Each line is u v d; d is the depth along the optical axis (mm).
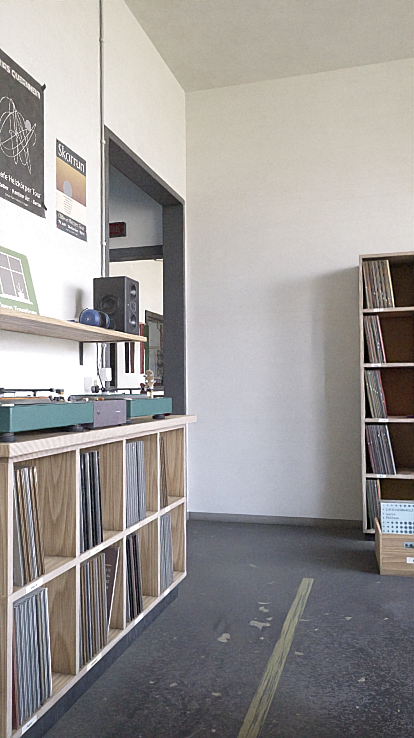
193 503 4616
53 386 2758
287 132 4492
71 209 2946
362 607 2761
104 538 2123
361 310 3956
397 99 4281
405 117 4263
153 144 4039
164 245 4628
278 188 4499
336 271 4365
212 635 2461
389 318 4246
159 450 2611
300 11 3726
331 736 1752
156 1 3618
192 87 4642
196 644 2377
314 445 4376
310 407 4391
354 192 4346
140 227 4798
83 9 3111
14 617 1586
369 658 2247
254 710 1892
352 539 3984
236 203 4586
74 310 2959
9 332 2440
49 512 1916
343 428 4322
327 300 4378
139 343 7392
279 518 4425
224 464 4557
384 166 4293
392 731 1776
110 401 2079
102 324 2711
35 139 2650
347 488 4304
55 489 1912
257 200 4541
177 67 4353
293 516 4404
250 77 4501
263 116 4546
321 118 4425
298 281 4439
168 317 4603
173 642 2397
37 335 2637
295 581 3133
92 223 3161
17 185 2512
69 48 2961
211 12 3726
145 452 2594
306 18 3796
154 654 2292
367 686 2039
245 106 4586
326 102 4418
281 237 4483
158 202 4543
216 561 3502
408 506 3508
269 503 4455
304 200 4443
